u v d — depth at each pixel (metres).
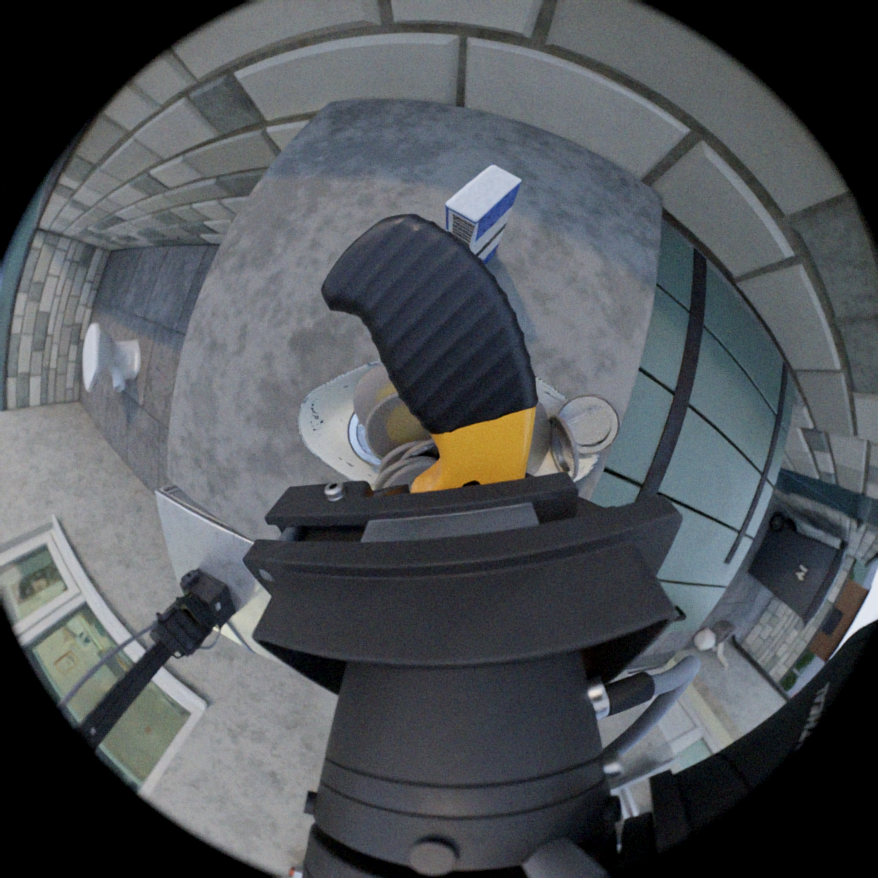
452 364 0.075
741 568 1.237
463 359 0.074
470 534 0.054
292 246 0.221
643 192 0.200
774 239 0.104
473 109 0.186
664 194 0.198
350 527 0.069
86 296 0.755
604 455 0.251
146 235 0.674
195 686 0.403
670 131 0.094
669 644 1.330
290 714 0.546
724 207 0.138
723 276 0.246
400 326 0.072
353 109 0.182
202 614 0.286
